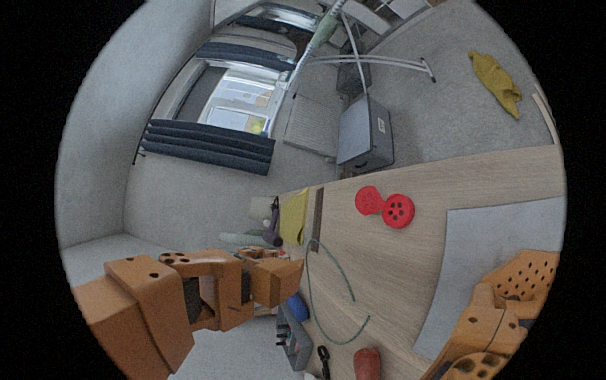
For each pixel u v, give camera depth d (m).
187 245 0.965
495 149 0.289
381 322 0.143
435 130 0.661
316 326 0.276
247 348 0.329
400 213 0.173
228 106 1.291
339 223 0.299
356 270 0.223
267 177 1.300
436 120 0.645
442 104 0.578
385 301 0.153
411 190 0.162
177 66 0.734
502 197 0.052
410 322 0.107
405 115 0.895
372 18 0.679
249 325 0.473
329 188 0.364
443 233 0.112
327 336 0.230
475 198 0.082
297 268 0.126
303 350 0.244
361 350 0.123
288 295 0.107
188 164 0.988
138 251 0.549
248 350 0.320
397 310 0.131
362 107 0.993
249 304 0.091
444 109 0.572
